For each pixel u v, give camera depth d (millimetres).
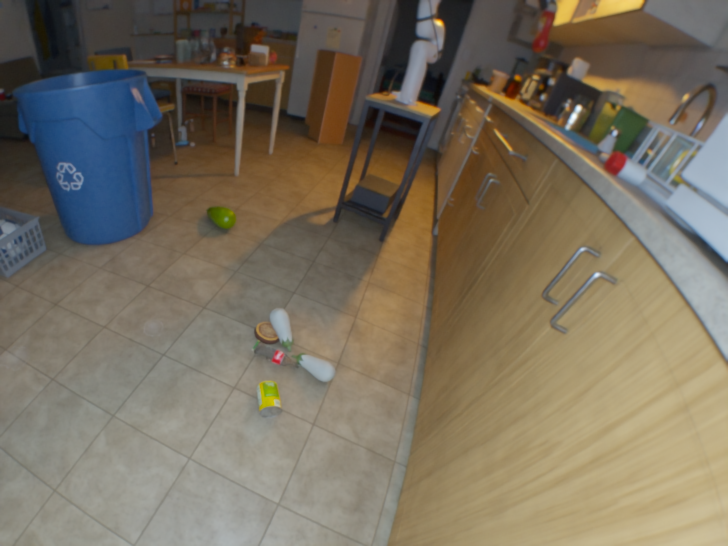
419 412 996
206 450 1020
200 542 857
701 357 184
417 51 1152
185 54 1978
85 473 948
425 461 790
